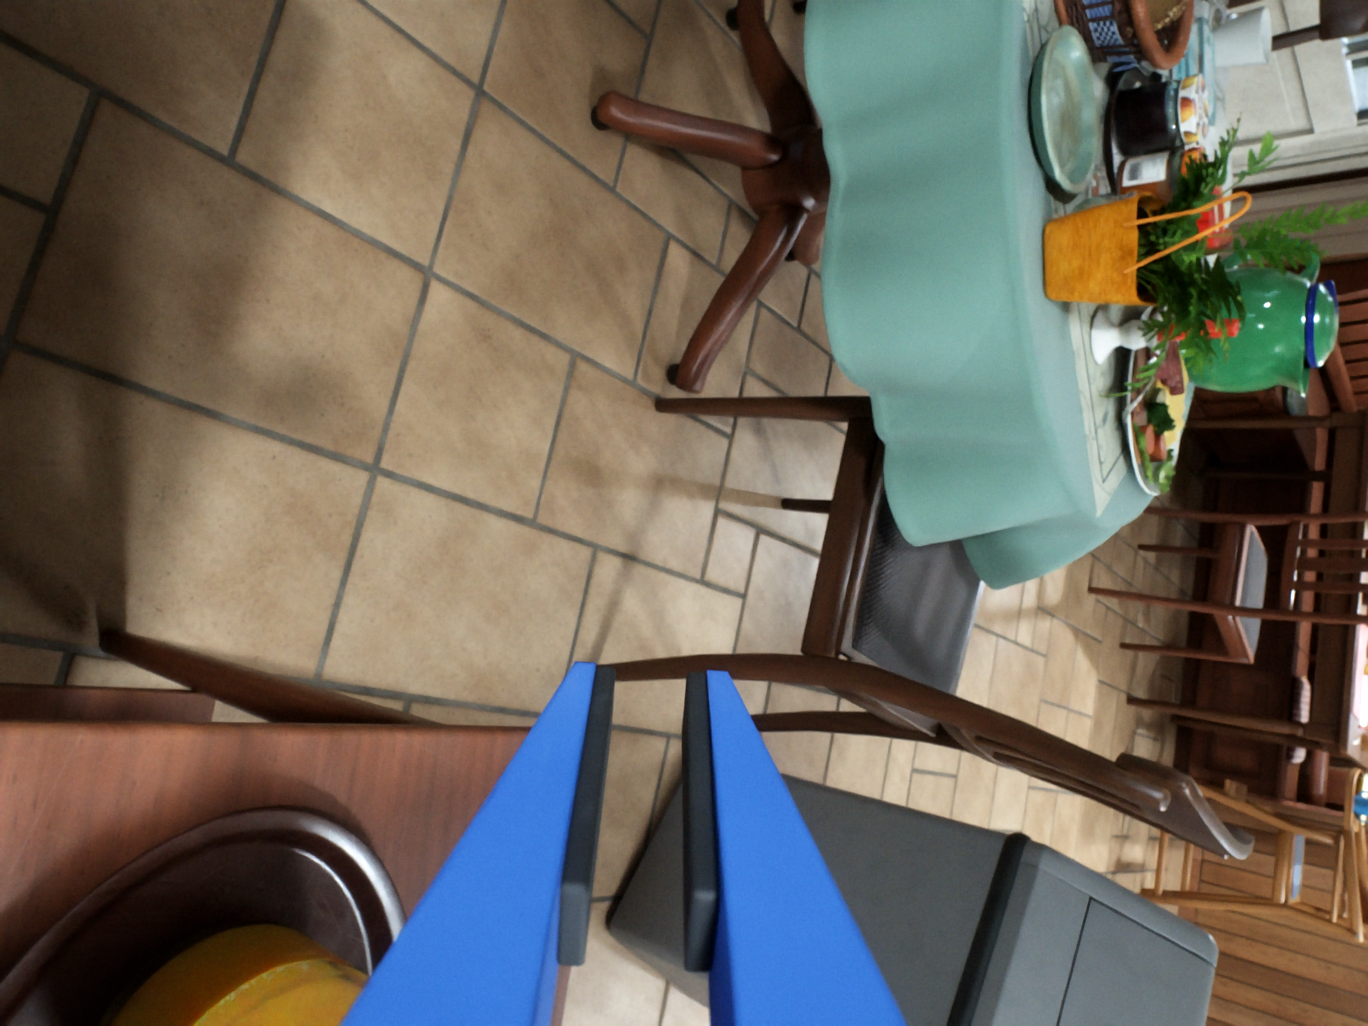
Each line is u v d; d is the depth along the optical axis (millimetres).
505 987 54
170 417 1061
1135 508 1281
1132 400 1187
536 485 1462
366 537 1248
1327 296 1250
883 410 1126
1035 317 987
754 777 78
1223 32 1422
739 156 1533
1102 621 3575
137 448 1037
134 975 394
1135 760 1013
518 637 1448
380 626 1269
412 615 1305
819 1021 54
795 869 67
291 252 1157
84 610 1005
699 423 1752
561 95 1470
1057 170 942
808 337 2013
